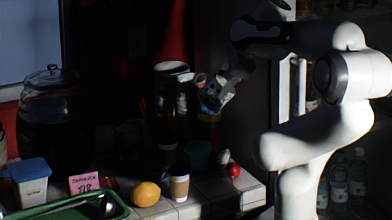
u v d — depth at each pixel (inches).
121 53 115.35
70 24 113.14
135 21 115.06
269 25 86.25
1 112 109.55
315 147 82.03
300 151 83.30
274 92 100.31
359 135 78.41
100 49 113.72
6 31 110.30
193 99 110.69
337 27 79.52
